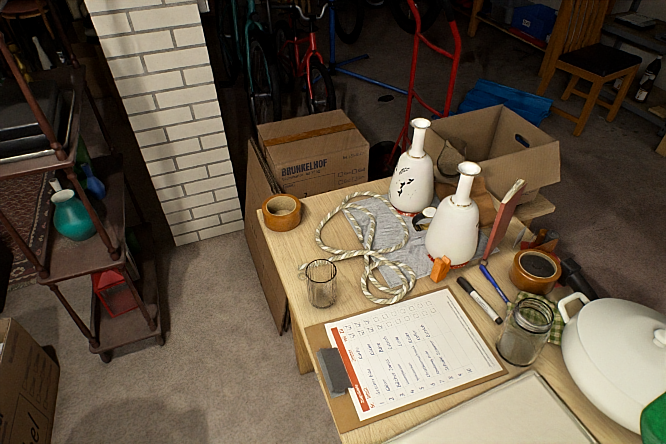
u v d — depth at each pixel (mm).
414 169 1062
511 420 730
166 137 1804
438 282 987
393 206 1178
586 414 761
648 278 1995
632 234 2210
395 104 3295
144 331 1691
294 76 3063
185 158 1896
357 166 1771
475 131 1900
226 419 1550
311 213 1172
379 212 1169
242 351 1752
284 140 1746
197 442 1493
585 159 2711
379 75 3686
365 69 3783
